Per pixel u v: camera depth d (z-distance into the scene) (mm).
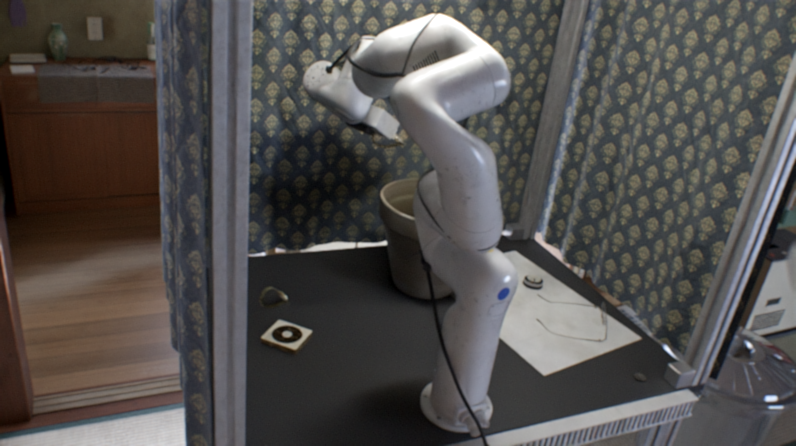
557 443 1093
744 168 1167
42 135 3175
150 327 2565
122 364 2344
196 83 657
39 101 3094
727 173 1192
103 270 2903
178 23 657
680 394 1213
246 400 1061
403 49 904
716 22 1208
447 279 999
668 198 1354
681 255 1305
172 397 2221
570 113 1630
